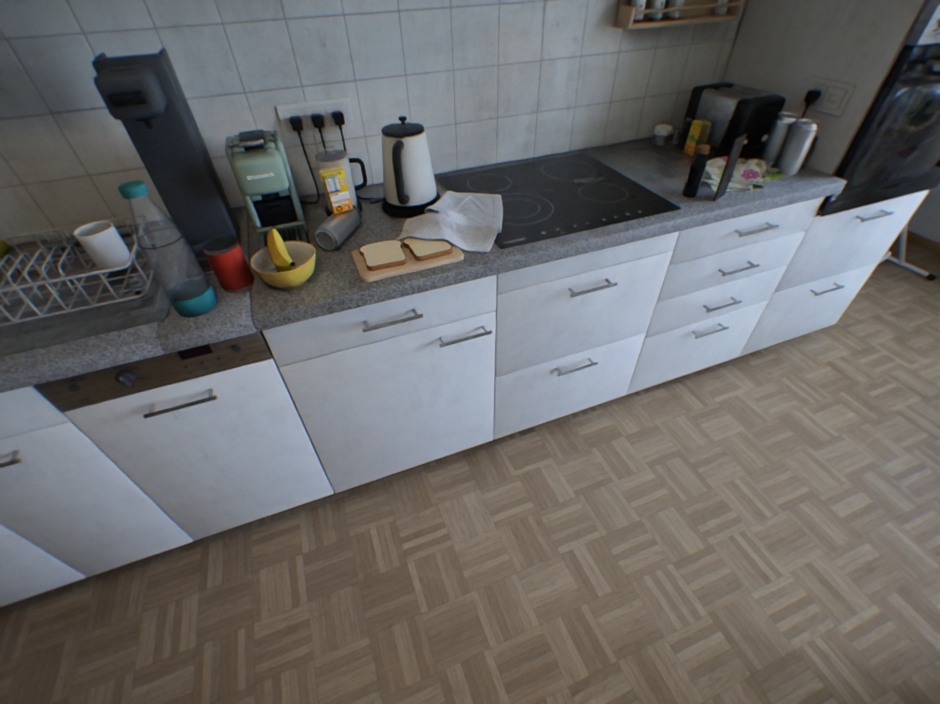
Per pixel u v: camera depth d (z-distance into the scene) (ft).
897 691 3.821
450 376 4.441
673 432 5.890
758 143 5.012
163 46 3.520
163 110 2.869
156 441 3.636
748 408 6.158
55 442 3.307
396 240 3.710
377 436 4.620
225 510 4.490
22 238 3.981
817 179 4.614
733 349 6.246
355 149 4.522
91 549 4.151
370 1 3.812
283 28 3.717
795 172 4.645
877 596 4.372
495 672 3.995
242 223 4.203
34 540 3.831
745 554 4.702
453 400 4.699
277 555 4.822
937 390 6.310
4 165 3.626
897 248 9.170
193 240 3.687
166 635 4.280
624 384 5.769
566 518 5.048
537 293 4.147
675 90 5.422
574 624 4.260
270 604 4.460
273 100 4.008
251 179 3.307
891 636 4.120
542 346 4.667
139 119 2.869
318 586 4.575
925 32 3.773
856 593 4.396
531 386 5.050
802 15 4.557
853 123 4.394
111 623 4.370
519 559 4.724
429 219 3.860
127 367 3.124
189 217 3.566
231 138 3.578
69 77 3.439
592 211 4.166
